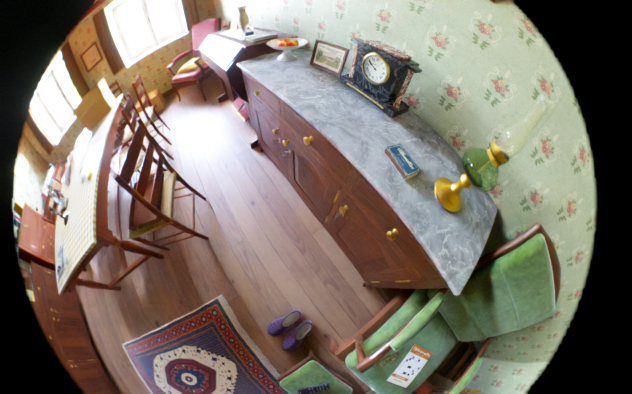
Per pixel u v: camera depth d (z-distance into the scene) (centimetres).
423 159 50.3
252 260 117.0
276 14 80.2
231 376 78.8
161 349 78.6
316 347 93.5
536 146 19.5
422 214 42.2
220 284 108.7
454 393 25.4
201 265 113.1
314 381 65.7
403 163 46.1
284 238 124.2
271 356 89.5
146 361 68.4
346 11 49.2
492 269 37.7
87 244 40.1
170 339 84.7
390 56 39.6
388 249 60.3
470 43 22.2
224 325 96.2
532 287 19.7
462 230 40.4
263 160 151.0
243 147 157.0
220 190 138.2
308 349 92.8
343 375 83.4
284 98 60.4
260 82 68.4
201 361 81.1
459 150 53.5
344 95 62.2
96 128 79.6
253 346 91.5
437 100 50.1
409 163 46.3
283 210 132.8
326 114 56.3
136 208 81.1
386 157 49.4
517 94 18.2
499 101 26.7
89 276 88.6
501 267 33.8
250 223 127.8
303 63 75.2
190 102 194.7
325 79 67.5
